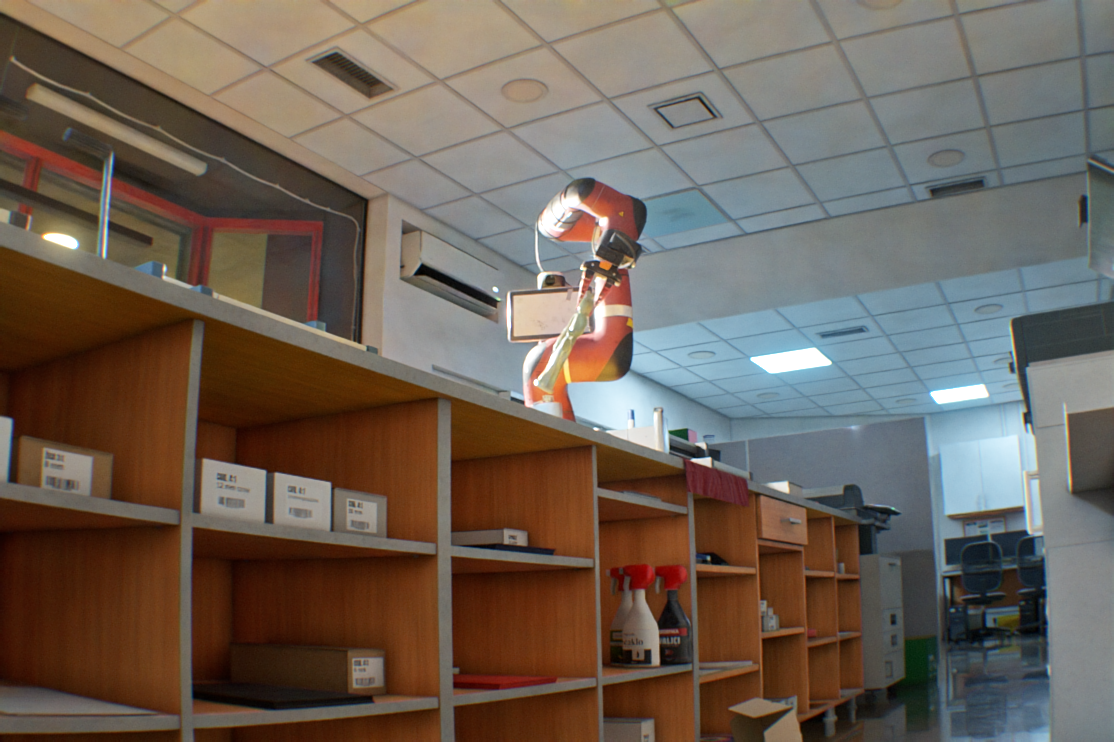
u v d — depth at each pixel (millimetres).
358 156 5289
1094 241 1973
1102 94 4493
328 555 1628
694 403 9707
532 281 7176
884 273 6360
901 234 6146
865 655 4291
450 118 4920
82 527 1216
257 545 1430
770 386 9184
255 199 5739
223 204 5778
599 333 2762
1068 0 3718
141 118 4650
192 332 1193
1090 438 1232
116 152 4984
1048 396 1529
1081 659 1402
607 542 2658
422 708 1488
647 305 7148
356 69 4516
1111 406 1125
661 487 2615
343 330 5703
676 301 7047
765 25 4111
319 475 1756
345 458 1732
